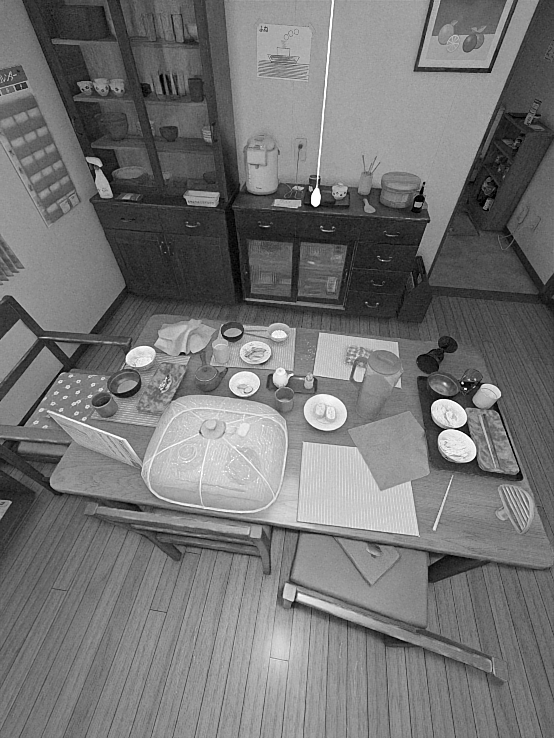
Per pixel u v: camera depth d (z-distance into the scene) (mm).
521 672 1265
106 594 1415
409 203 2051
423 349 1412
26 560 1499
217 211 2082
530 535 933
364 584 1070
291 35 1773
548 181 2923
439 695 1222
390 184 1962
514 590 1434
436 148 2051
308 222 2075
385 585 1069
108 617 1365
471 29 1662
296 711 1192
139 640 1317
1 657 1286
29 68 1725
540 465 1810
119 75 1991
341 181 2267
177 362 1351
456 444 1089
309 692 1223
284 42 1797
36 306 1921
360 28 1718
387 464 1064
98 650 1298
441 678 1251
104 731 1160
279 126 2083
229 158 2075
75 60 1901
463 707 1203
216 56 1686
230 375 1311
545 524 1611
